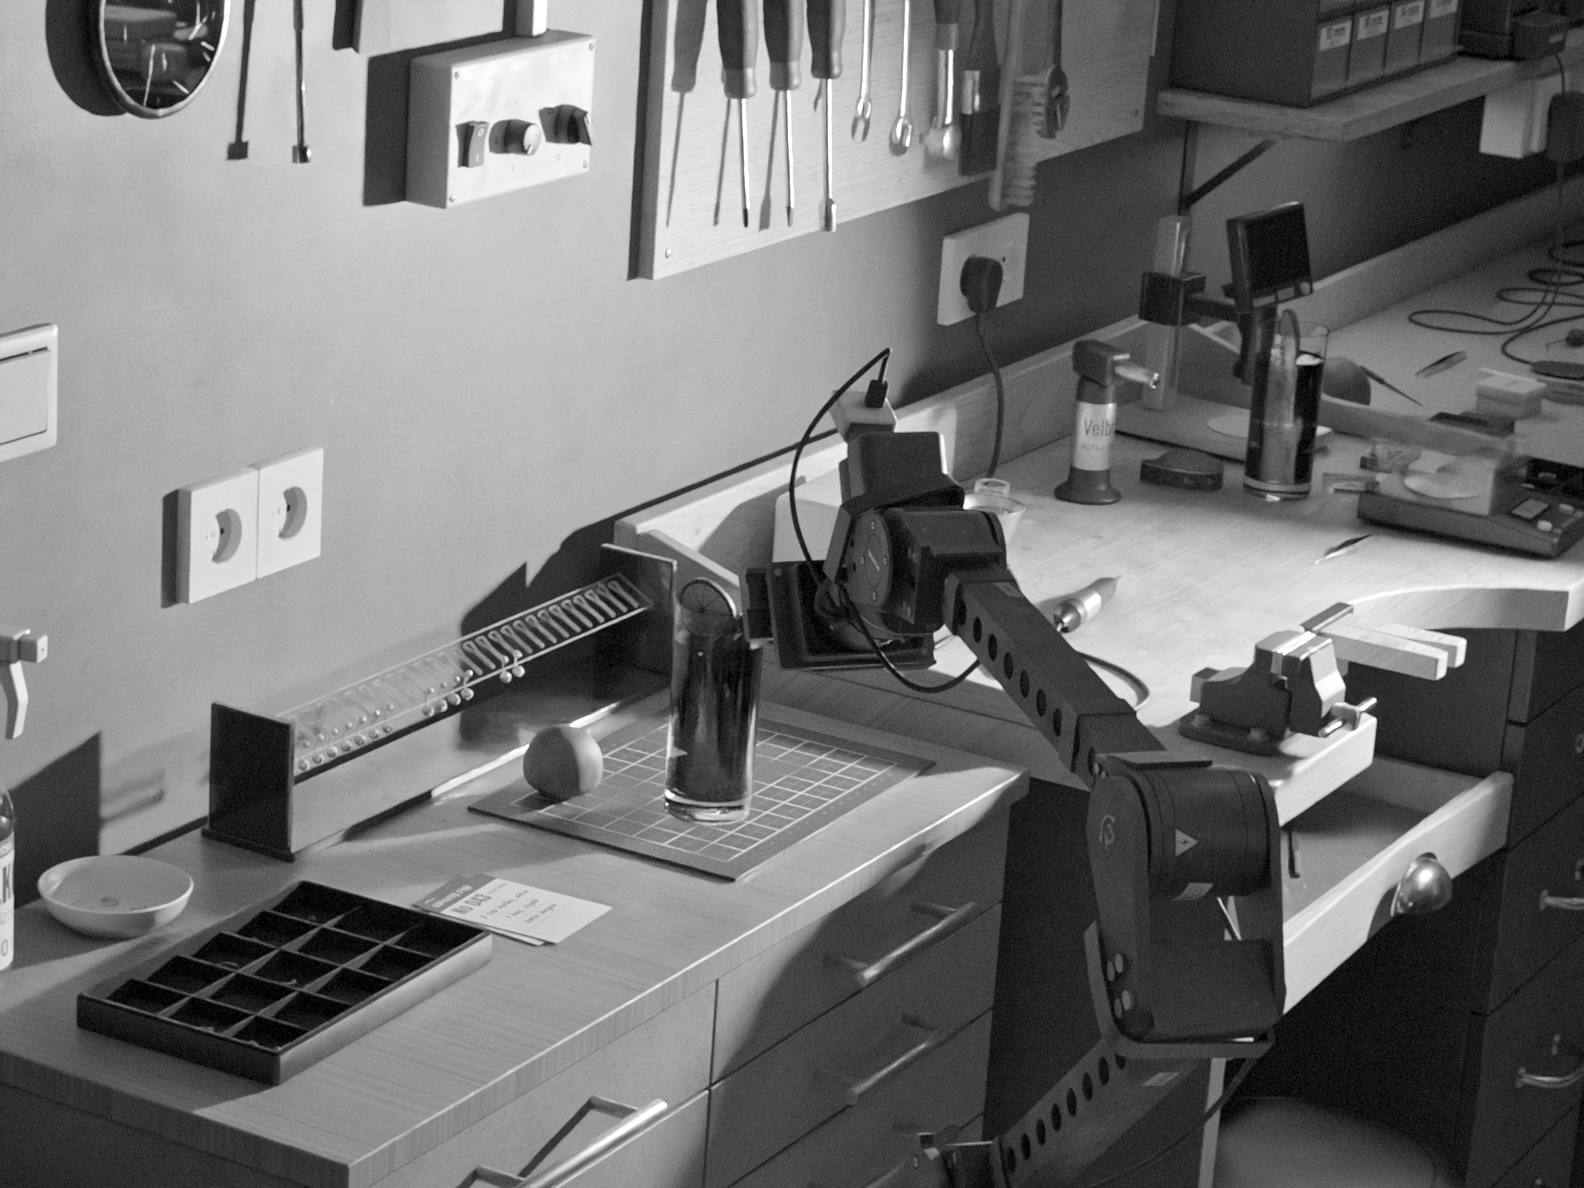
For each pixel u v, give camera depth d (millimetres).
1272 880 2065
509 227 3018
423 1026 2496
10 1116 2435
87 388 2622
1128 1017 2054
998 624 2295
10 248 2526
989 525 2428
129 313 2643
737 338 3355
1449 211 4784
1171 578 3439
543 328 3089
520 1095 2458
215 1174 2361
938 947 2972
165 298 2673
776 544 3335
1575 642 3644
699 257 3240
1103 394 3620
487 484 3066
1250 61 3953
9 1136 2439
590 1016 2527
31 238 2541
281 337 2796
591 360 3160
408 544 2988
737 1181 2771
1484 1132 3715
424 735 2977
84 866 2654
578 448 3170
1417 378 4259
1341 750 3069
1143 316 3884
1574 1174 4032
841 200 3429
